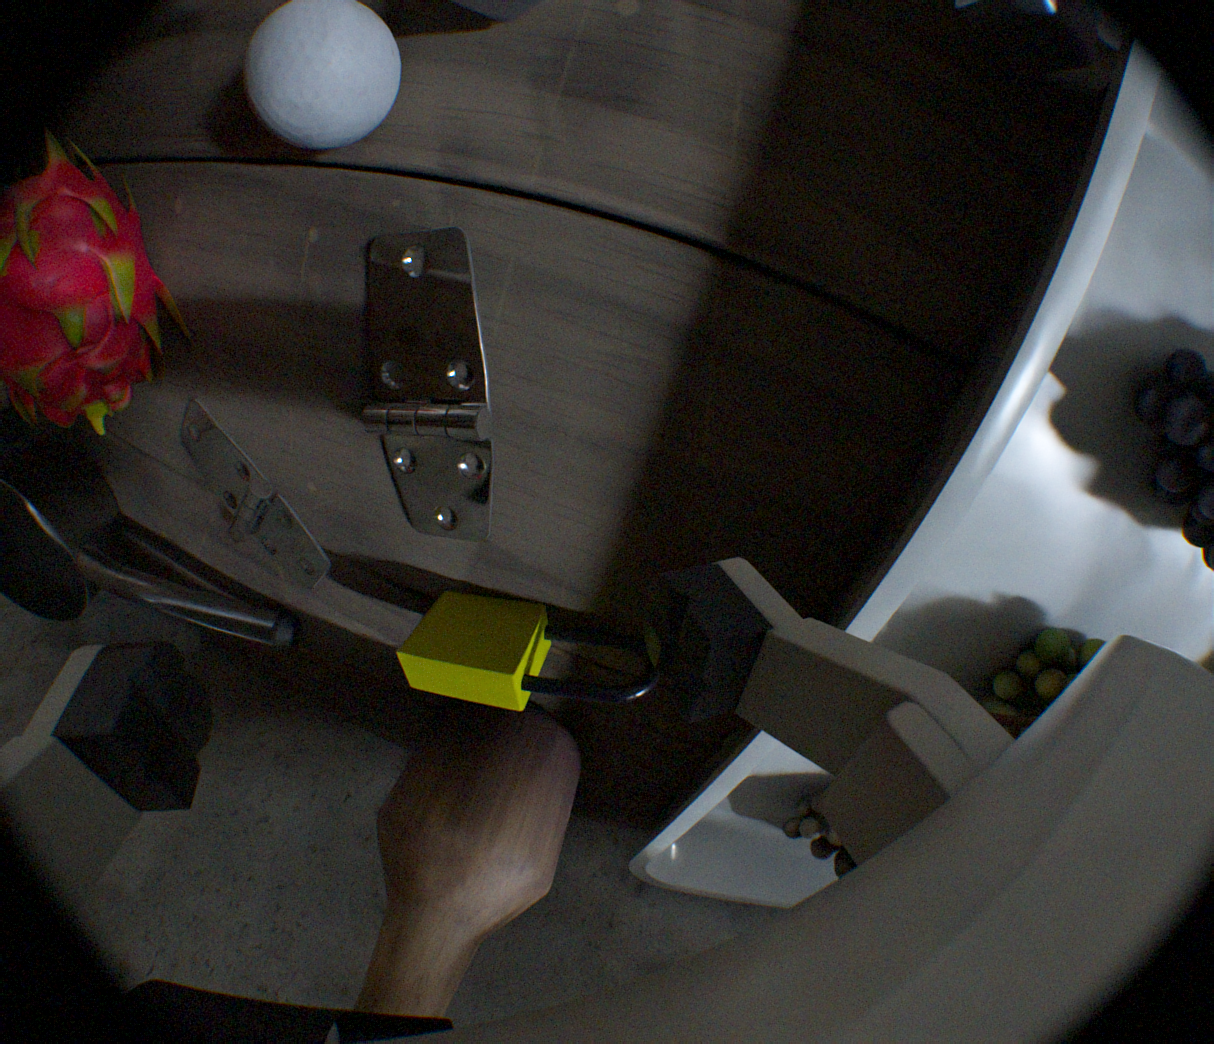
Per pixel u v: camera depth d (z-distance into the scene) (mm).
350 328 133
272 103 68
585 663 188
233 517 191
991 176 81
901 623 145
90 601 187
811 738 55
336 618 208
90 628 227
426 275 120
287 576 202
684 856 227
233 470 172
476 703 191
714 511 143
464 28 84
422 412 133
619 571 160
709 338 118
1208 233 62
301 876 182
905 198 90
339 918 172
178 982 104
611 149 98
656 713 195
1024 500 116
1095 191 51
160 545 224
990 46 64
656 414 131
